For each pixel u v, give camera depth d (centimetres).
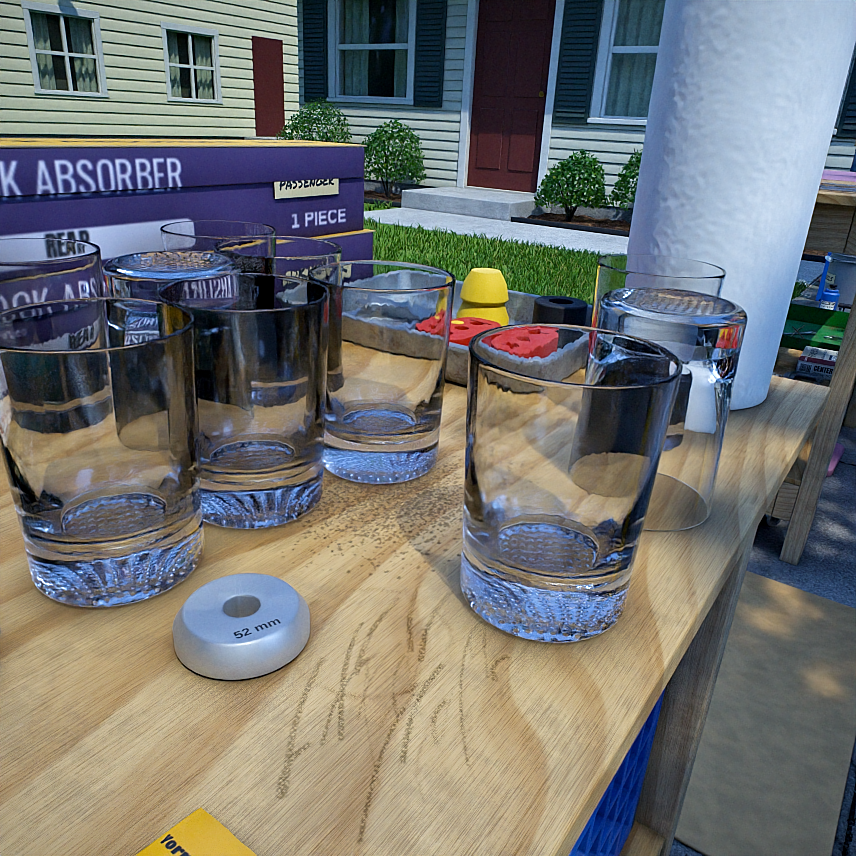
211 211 58.6
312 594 31.2
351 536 35.7
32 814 21.1
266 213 63.5
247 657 26.0
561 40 704.7
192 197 56.8
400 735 24.3
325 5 847.5
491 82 766.6
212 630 26.6
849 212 134.8
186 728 24.2
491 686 26.6
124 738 23.7
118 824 20.8
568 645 28.9
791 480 155.5
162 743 23.6
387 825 21.2
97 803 21.4
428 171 837.7
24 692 25.4
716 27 45.6
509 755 23.8
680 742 73.5
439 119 809.2
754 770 107.6
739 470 44.9
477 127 792.5
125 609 29.7
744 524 38.7
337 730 24.4
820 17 44.0
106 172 50.2
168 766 22.8
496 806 22.0
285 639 26.9
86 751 23.2
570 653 28.5
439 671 27.2
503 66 753.8
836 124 599.5
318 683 26.4
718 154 47.7
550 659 28.1
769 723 116.3
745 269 49.9
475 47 765.2
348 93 894.1
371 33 966.6
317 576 32.5
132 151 51.4
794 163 47.5
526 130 760.4
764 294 51.0
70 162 48.0
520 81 748.2
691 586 33.2
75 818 20.9
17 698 25.1
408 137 807.9
